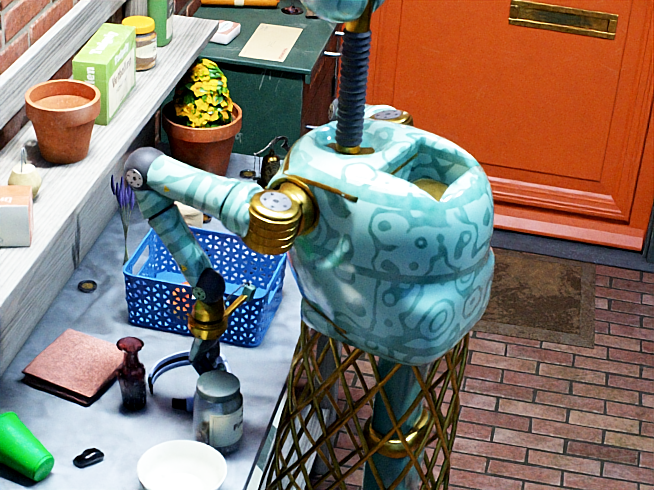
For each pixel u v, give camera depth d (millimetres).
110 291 2536
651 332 4066
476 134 4389
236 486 2084
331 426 2528
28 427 2171
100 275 2581
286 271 2637
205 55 3148
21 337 2351
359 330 2072
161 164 2036
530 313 4089
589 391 3787
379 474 2282
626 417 3691
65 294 2516
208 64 2828
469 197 1980
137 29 2578
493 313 4076
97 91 2267
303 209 1992
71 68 2609
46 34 2410
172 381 2307
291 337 2444
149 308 2416
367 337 2070
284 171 2028
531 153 4382
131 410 2230
